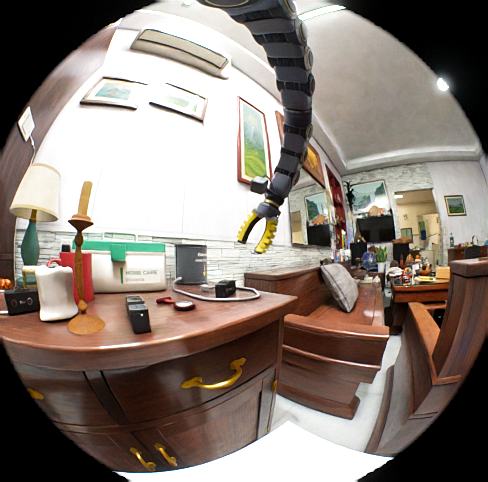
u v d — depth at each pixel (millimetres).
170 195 636
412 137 1360
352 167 2989
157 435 106
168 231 629
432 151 1290
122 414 89
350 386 393
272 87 1281
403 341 448
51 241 275
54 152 228
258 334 288
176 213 656
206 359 206
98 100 296
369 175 2860
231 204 874
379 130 1684
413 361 233
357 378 380
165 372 158
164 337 149
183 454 115
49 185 184
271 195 325
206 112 762
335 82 1084
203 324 199
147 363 123
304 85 146
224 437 199
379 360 339
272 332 318
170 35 289
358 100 1247
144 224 557
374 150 2317
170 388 156
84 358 74
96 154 385
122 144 461
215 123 811
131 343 120
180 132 655
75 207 350
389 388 335
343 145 2495
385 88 760
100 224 430
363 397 414
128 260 332
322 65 867
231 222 867
